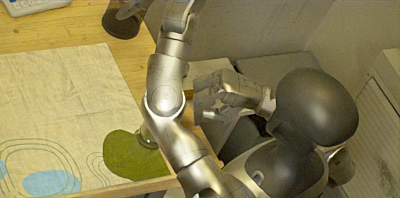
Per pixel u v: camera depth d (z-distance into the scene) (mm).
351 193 2875
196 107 1894
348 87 2921
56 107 1939
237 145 2928
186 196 1652
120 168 1895
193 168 1634
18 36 2029
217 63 2781
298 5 2862
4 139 1847
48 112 1924
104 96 2000
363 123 2795
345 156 1840
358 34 2857
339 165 1850
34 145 1861
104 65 2056
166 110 1656
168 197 2745
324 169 1758
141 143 1950
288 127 1702
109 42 2106
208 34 2783
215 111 1943
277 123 1627
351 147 2843
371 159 2779
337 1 2916
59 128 1908
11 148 1839
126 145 1937
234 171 1692
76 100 1967
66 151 1878
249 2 2747
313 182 1725
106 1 2185
